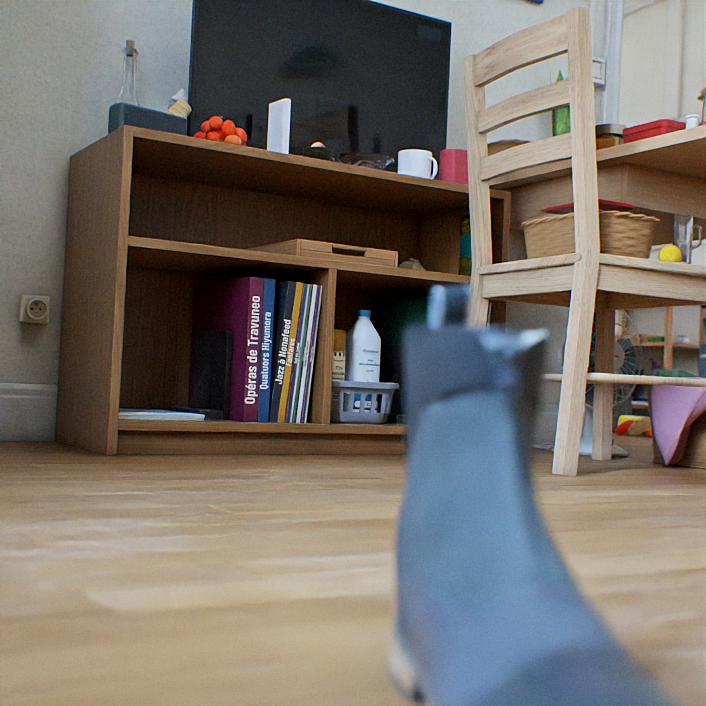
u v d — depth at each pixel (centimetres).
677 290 222.5
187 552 96.4
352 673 58.8
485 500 49.8
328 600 78.2
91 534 104.8
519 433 50.6
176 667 58.5
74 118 241.0
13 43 234.0
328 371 231.1
